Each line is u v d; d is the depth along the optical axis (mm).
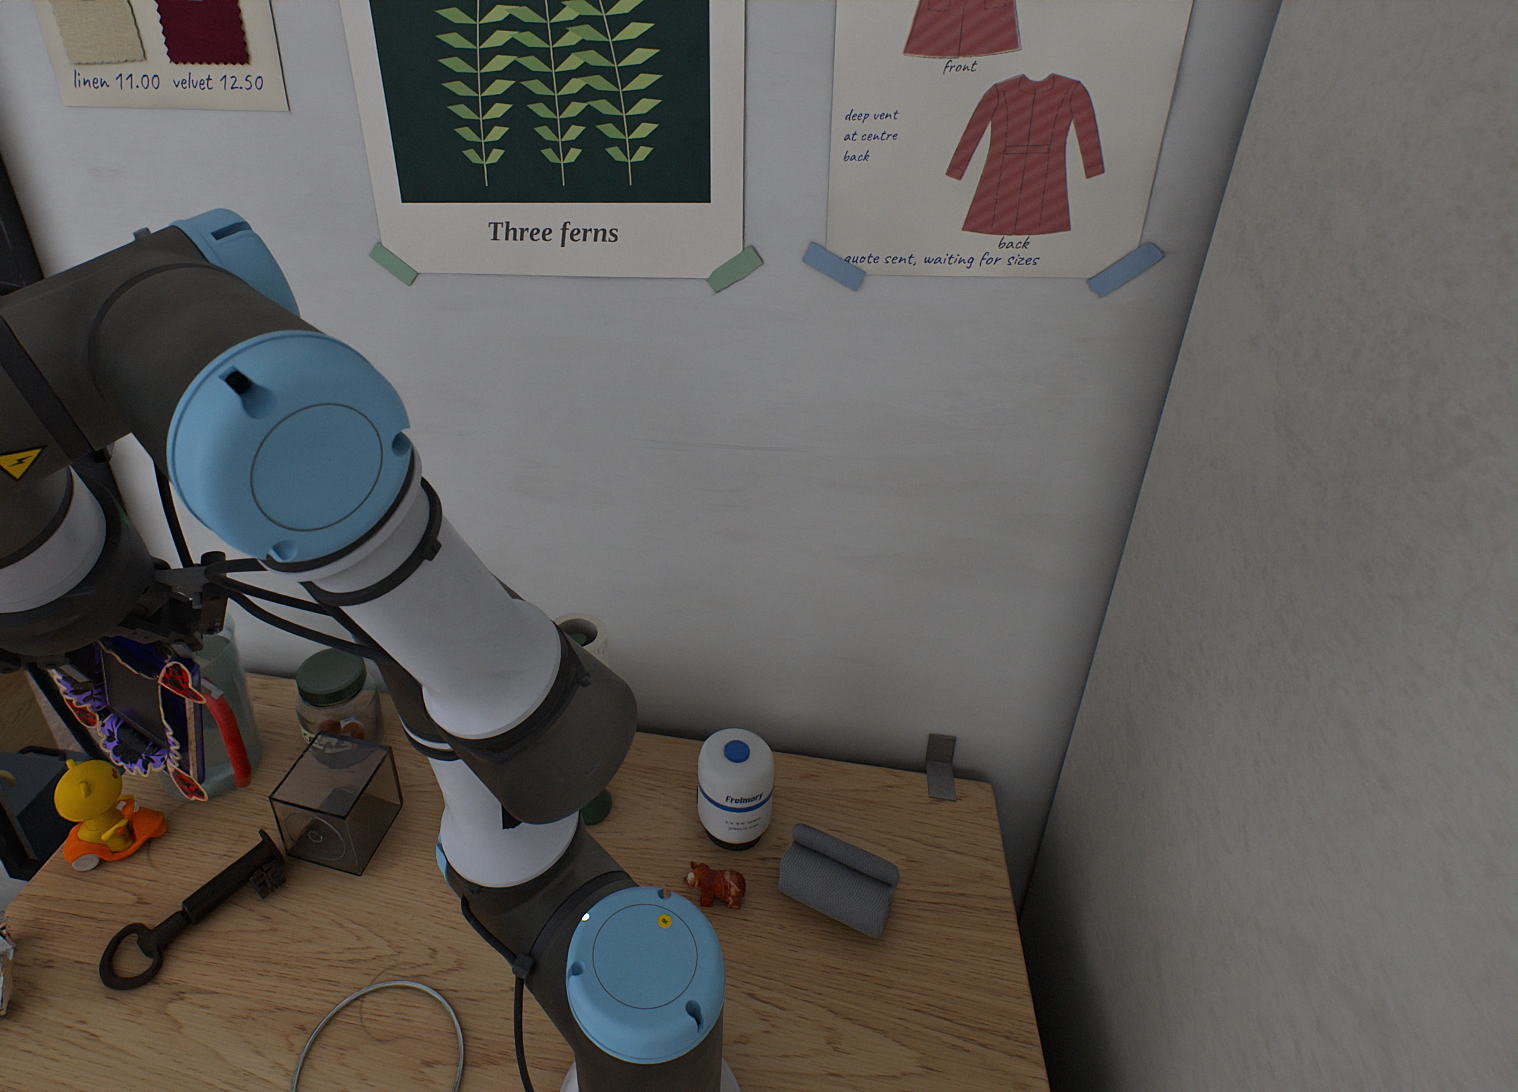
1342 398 428
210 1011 680
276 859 776
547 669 361
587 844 582
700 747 887
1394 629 382
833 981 681
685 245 678
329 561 275
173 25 688
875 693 840
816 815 812
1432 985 354
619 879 560
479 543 864
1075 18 553
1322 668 429
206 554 461
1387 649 385
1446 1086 347
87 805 753
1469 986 337
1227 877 506
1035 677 791
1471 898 337
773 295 683
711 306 698
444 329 762
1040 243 621
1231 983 497
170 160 746
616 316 721
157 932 720
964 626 783
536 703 356
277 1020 672
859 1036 646
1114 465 684
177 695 529
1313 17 481
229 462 222
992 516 727
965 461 710
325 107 694
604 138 655
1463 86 368
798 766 862
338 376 235
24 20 717
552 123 659
